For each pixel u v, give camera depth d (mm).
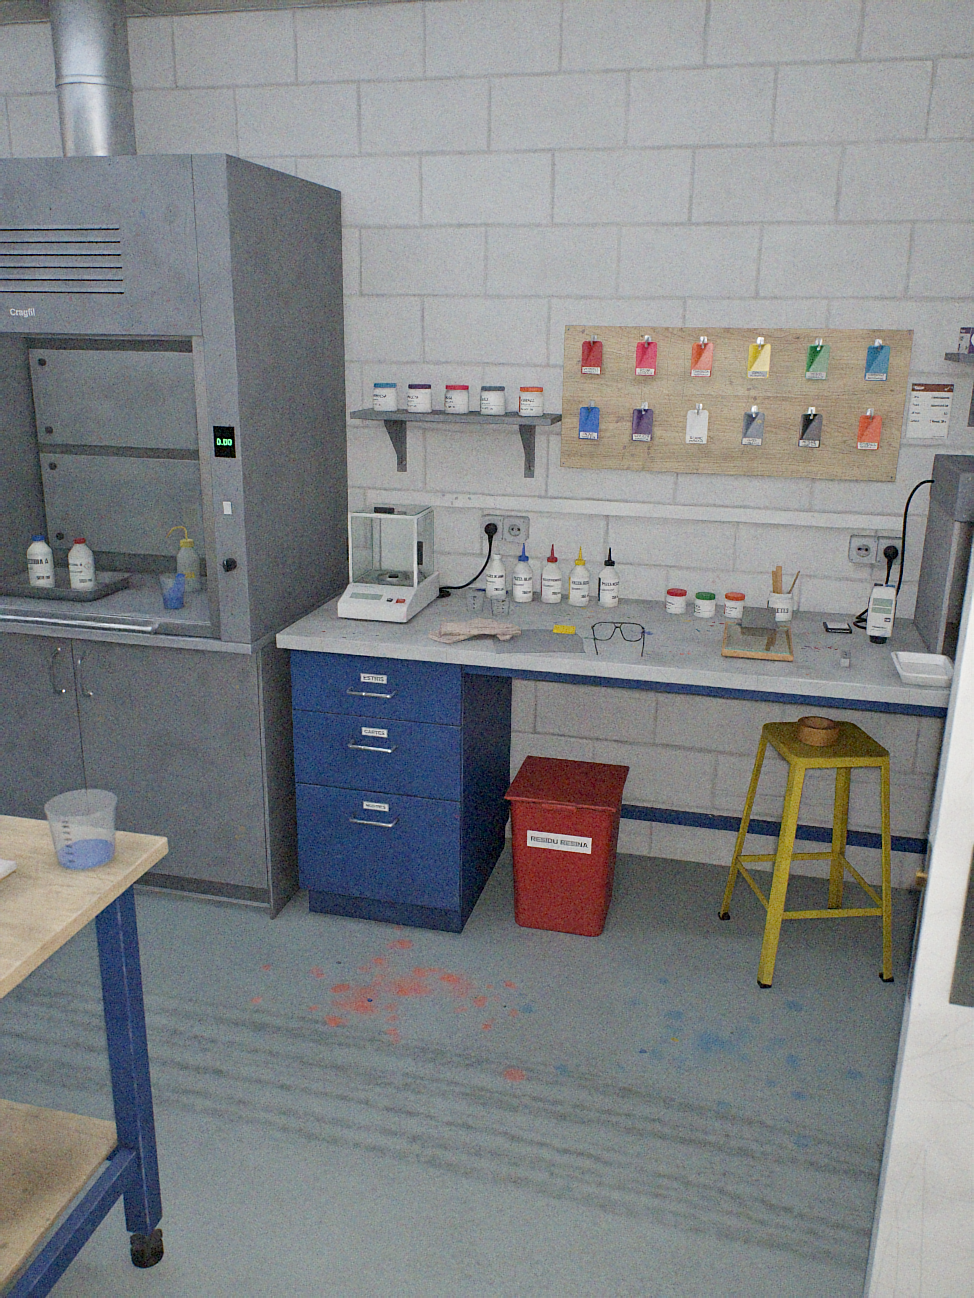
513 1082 2540
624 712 3511
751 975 2973
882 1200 1575
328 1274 2022
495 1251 2077
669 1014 2799
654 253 3100
